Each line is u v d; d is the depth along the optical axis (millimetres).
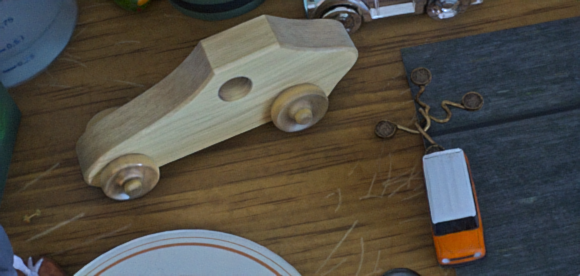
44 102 670
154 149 596
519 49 632
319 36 588
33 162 642
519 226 561
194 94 569
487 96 615
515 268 546
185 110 576
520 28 642
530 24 646
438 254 538
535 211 564
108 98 663
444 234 541
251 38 567
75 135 649
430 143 602
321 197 595
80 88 672
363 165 603
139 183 593
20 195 628
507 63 627
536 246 552
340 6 640
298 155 614
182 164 624
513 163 585
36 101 671
